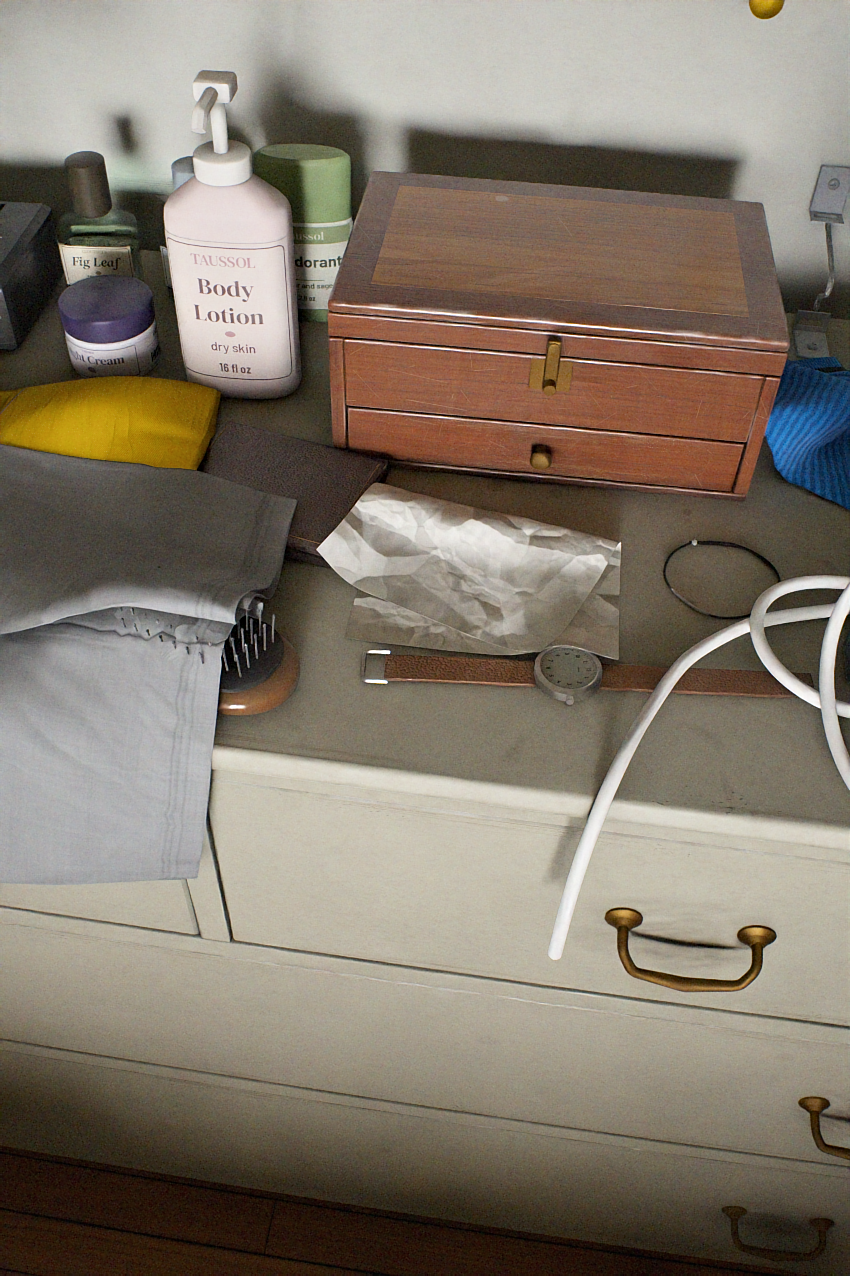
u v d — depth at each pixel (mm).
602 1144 914
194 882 695
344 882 671
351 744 574
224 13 796
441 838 623
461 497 707
